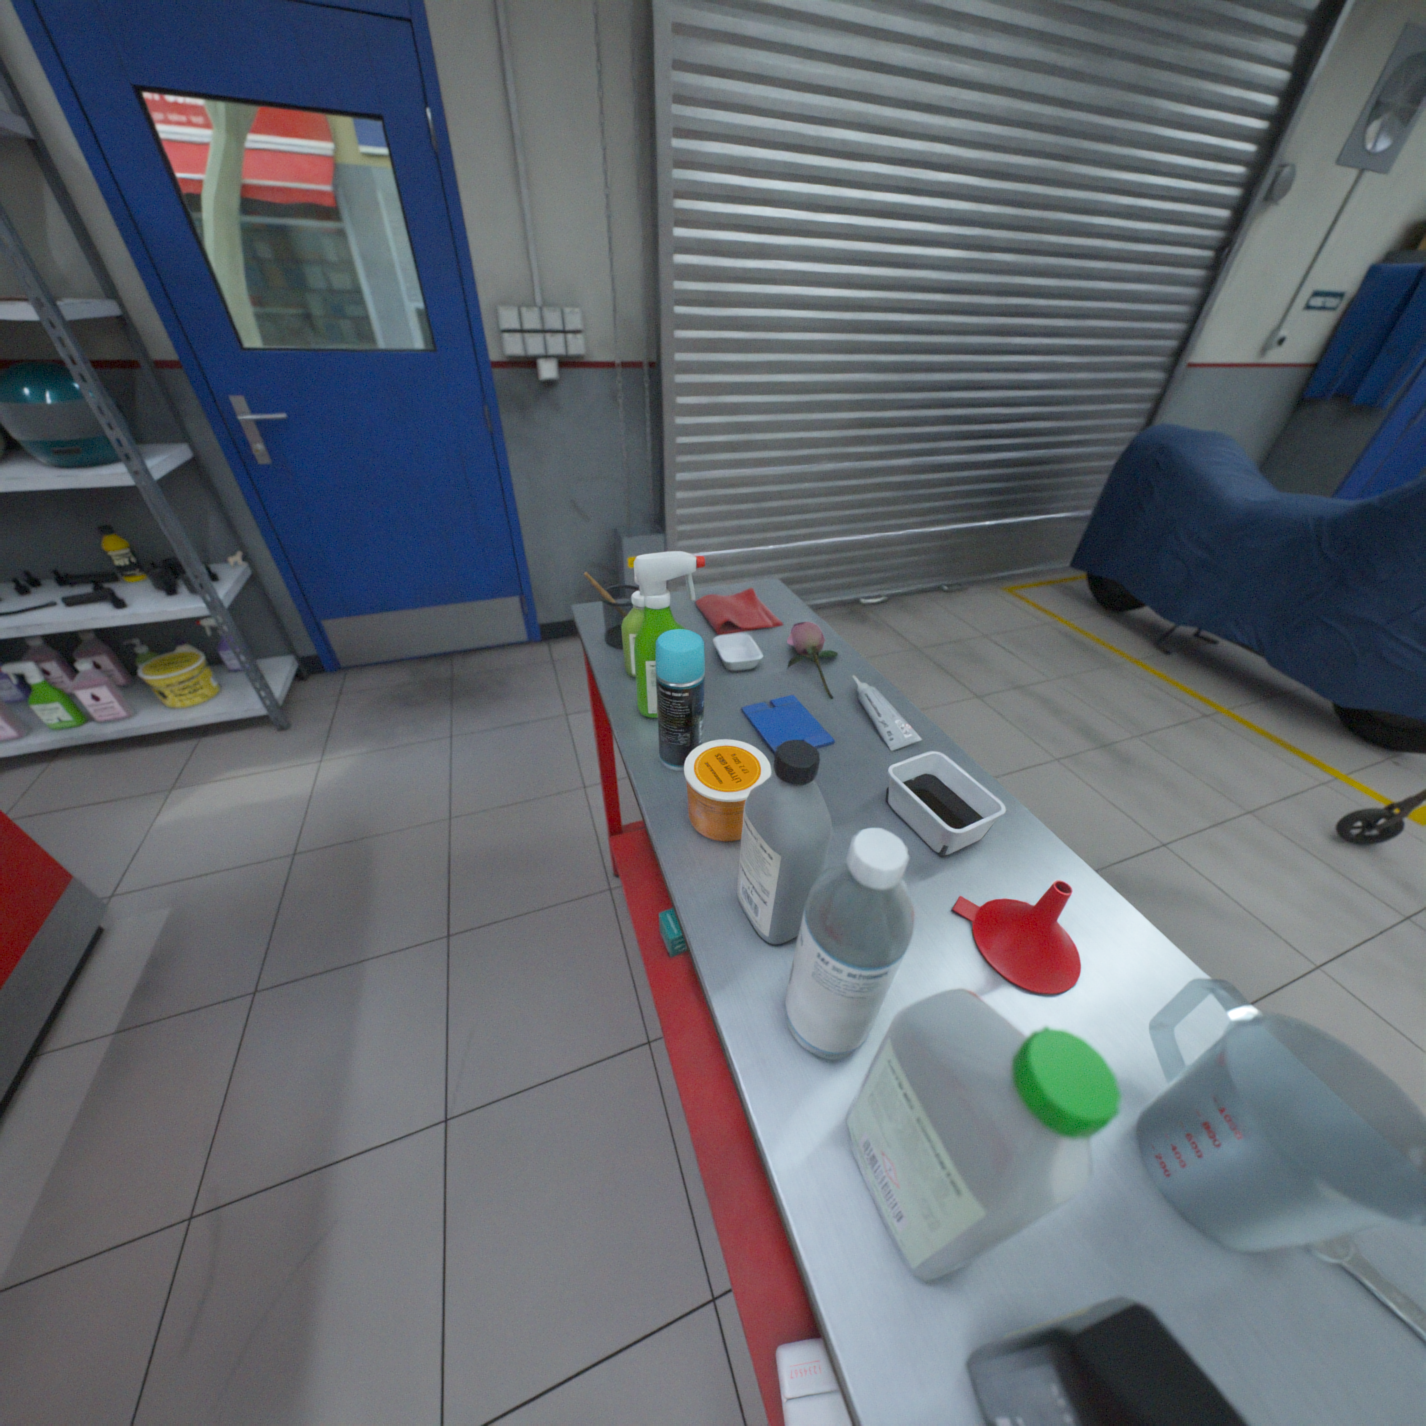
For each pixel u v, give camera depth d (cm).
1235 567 253.7
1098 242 261.2
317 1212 106.4
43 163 148.2
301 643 240.5
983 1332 37.1
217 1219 105.1
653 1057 130.0
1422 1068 133.7
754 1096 47.6
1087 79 222.0
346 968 144.1
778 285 223.4
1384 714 229.7
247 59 150.7
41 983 127.0
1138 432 336.4
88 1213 105.2
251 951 146.9
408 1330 94.8
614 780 145.0
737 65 183.4
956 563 342.3
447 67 163.7
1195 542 268.4
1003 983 56.2
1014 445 308.3
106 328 169.2
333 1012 135.4
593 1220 106.8
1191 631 313.4
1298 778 216.3
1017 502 332.0
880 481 290.0
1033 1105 25.8
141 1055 126.6
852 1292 38.4
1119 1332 26.6
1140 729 238.2
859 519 298.8
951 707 246.5
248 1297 97.2
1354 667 220.5
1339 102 267.5
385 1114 119.2
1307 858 184.5
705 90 184.1
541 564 258.0
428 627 255.9
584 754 213.3
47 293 137.1
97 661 209.6
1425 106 284.6
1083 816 196.3
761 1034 51.6
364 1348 93.0
